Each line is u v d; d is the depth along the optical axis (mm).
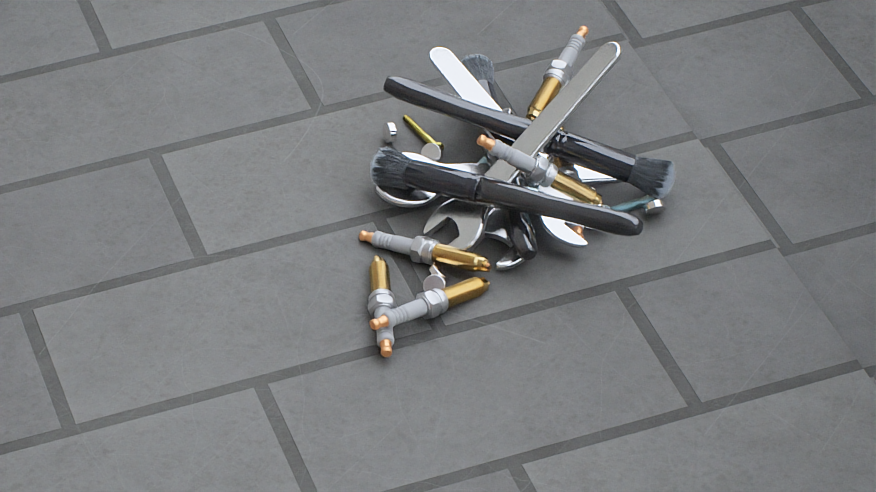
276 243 1380
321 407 1286
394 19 1521
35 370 1317
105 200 1414
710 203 1384
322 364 1309
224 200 1408
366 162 1425
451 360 1306
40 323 1343
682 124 1435
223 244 1381
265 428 1278
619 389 1284
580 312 1327
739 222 1371
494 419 1273
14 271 1375
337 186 1412
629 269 1349
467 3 1529
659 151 1418
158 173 1428
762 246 1356
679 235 1366
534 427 1268
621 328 1316
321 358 1312
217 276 1363
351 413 1282
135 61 1505
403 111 1457
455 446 1261
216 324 1335
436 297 1319
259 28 1522
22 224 1403
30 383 1311
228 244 1381
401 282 1351
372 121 1452
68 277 1369
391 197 1383
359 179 1415
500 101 1459
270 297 1348
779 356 1295
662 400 1277
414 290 1346
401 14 1525
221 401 1293
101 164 1437
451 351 1311
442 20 1518
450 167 1367
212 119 1461
